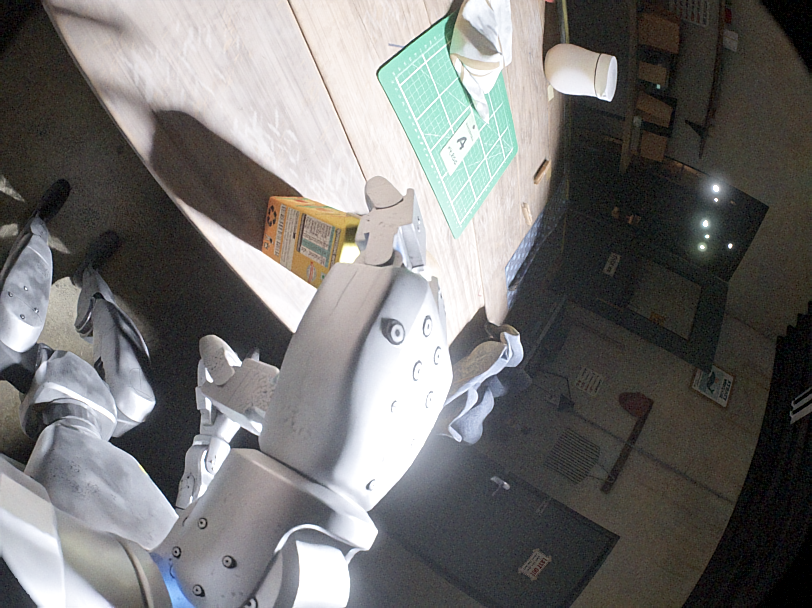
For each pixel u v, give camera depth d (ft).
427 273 1.384
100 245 2.531
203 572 0.226
